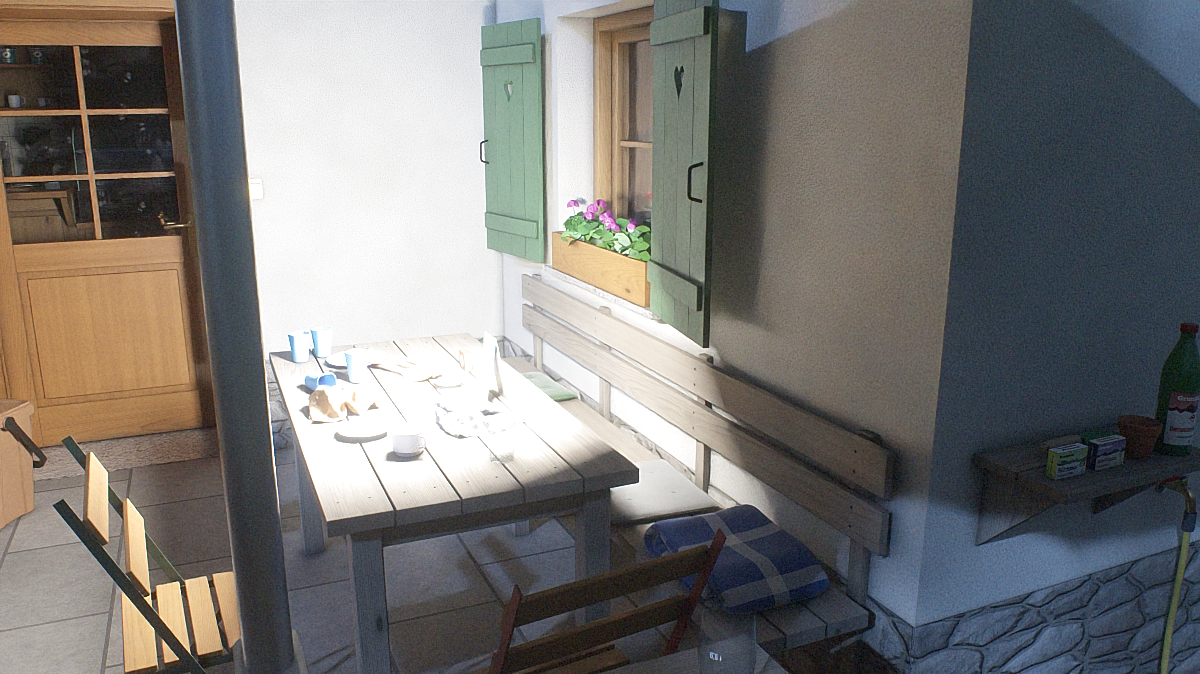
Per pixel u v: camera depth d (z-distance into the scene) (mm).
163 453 4310
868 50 2012
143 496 3829
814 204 2247
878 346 2083
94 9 3662
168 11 3774
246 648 774
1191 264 2180
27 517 3619
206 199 676
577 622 2355
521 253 3992
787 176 2338
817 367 2302
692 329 2564
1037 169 1898
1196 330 1931
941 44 1815
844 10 2071
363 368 2867
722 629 2038
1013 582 2170
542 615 1522
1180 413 1954
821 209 2224
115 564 1795
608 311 3436
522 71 3775
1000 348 1971
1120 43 1917
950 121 1815
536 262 4150
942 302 1886
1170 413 1966
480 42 4334
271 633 769
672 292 2668
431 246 4461
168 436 4535
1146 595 2408
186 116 668
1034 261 1954
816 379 2311
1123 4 1896
